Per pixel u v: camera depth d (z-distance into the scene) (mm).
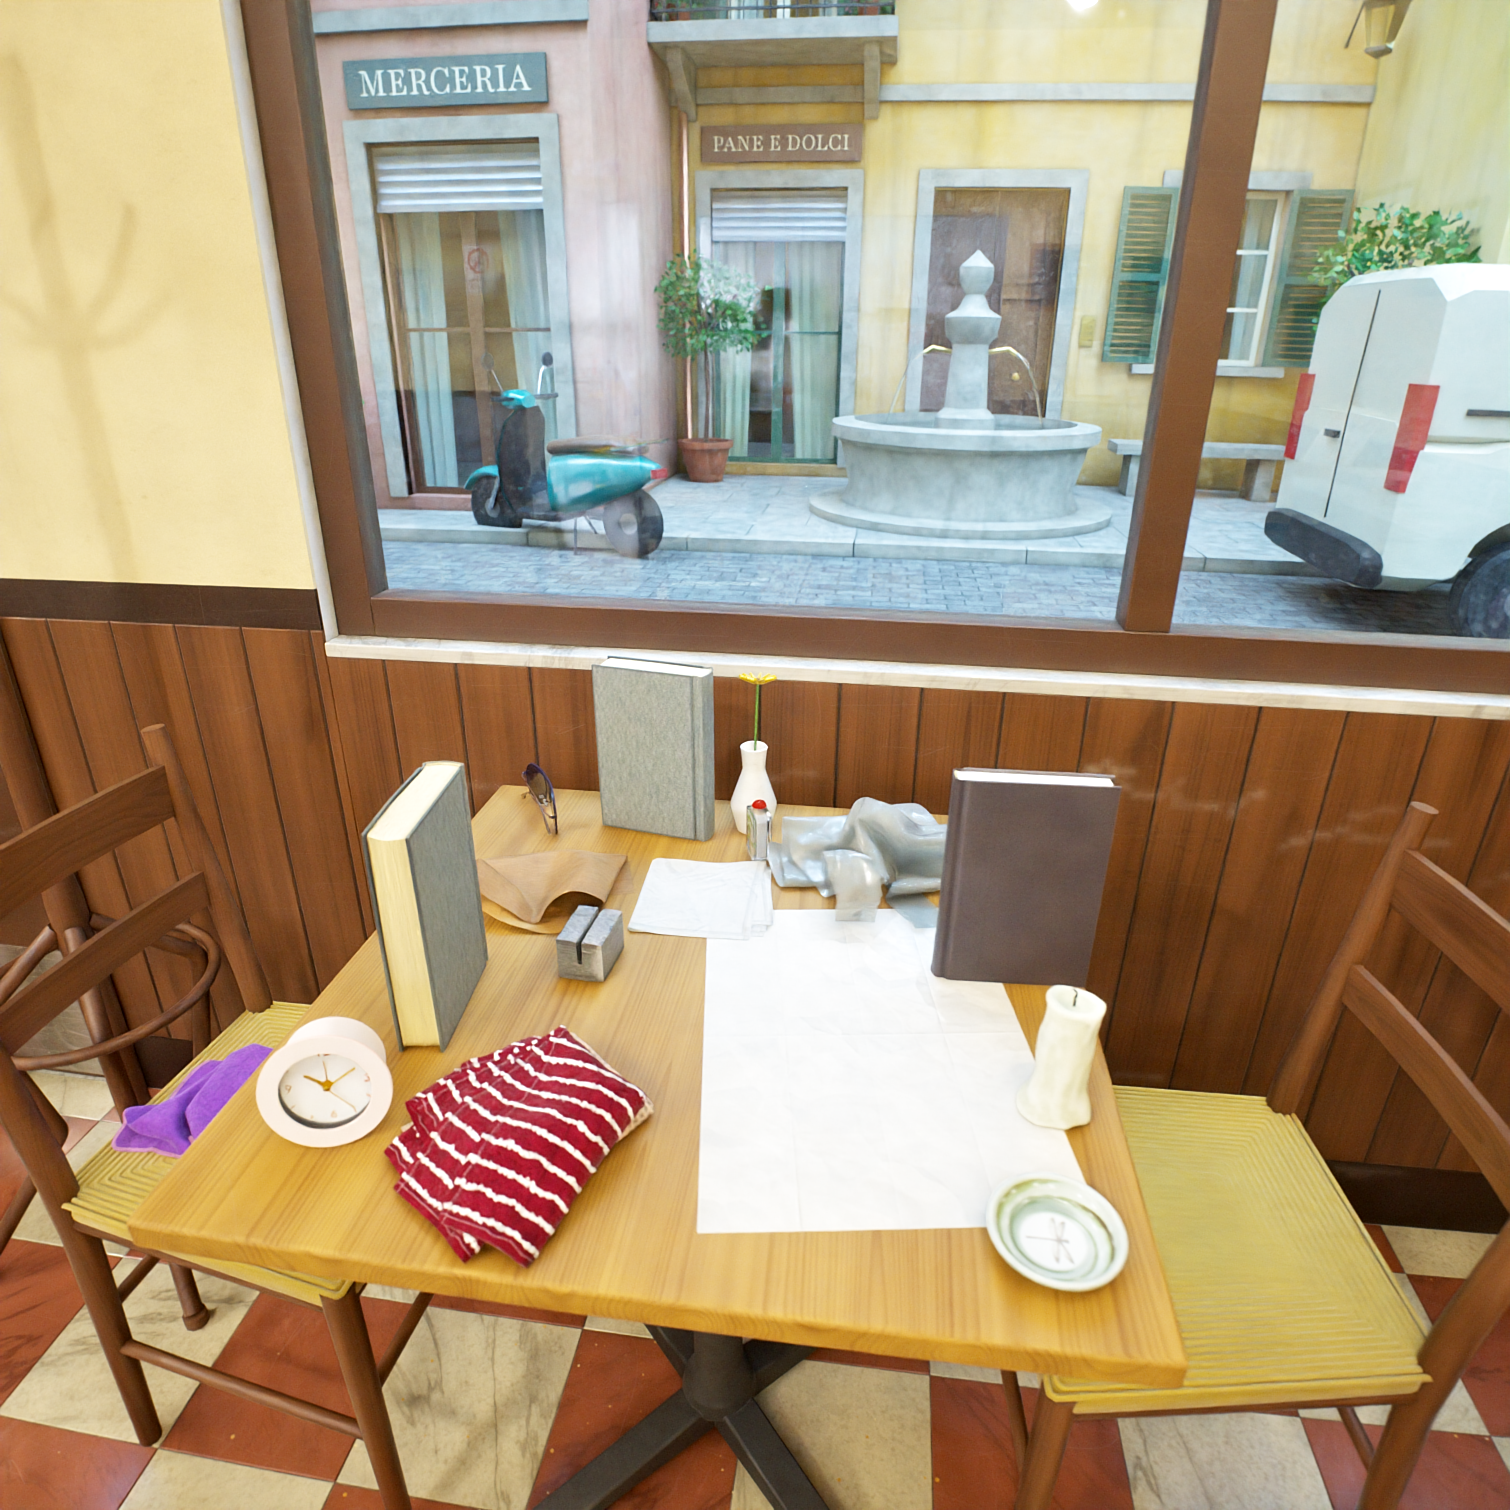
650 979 949
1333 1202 1036
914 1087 814
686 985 941
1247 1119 1151
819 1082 819
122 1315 1113
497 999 917
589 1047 818
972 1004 917
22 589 1400
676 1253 663
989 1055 852
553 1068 754
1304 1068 1129
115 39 1086
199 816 1222
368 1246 664
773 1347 1293
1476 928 910
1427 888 979
